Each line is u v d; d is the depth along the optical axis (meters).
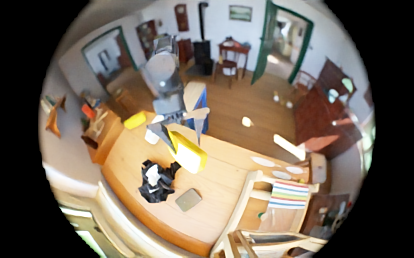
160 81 0.152
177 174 0.424
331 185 0.535
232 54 2.244
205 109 0.258
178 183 0.400
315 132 0.752
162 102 0.141
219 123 1.448
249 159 0.444
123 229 0.159
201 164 0.220
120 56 3.078
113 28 1.172
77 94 1.078
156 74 0.150
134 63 2.727
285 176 0.363
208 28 1.831
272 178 0.290
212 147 0.493
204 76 2.189
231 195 0.359
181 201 0.338
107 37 2.172
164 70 0.152
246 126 1.391
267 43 1.291
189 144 0.247
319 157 0.583
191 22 1.778
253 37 1.622
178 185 0.395
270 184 0.360
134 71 3.100
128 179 0.396
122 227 0.165
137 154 0.482
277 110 1.528
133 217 0.266
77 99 0.995
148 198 0.347
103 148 0.481
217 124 1.440
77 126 0.465
